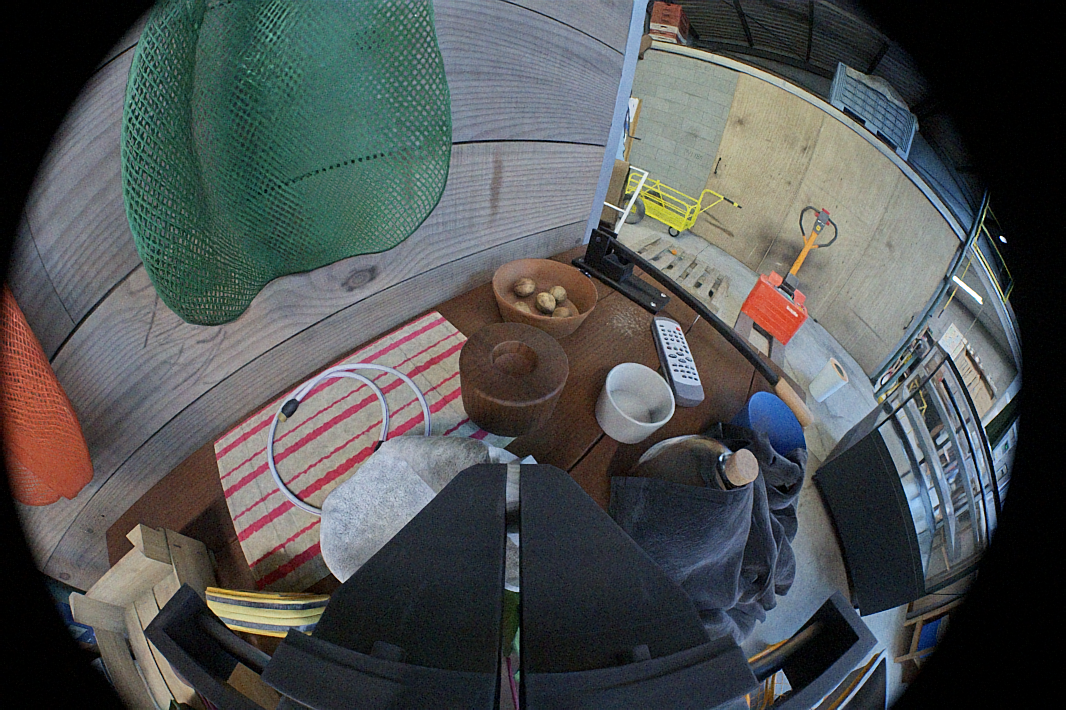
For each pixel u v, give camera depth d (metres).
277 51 0.069
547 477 0.088
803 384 1.660
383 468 0.250
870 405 1.617
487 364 0.284
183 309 0.124
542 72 0.265
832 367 1.365
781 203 2.169
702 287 2.037
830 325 2.318
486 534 0.063
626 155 3.317
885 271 1.318
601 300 0.496
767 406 0.306
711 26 2.153
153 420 0.172
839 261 1.855
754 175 2.249
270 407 0.296
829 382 1.403
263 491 0.230
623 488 0.241
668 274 2.072
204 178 0.110
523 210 0.449
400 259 0.353
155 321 0.143
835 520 0.905
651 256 2.244
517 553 0.215
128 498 0.141
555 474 0.090
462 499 0.077
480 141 0.319
